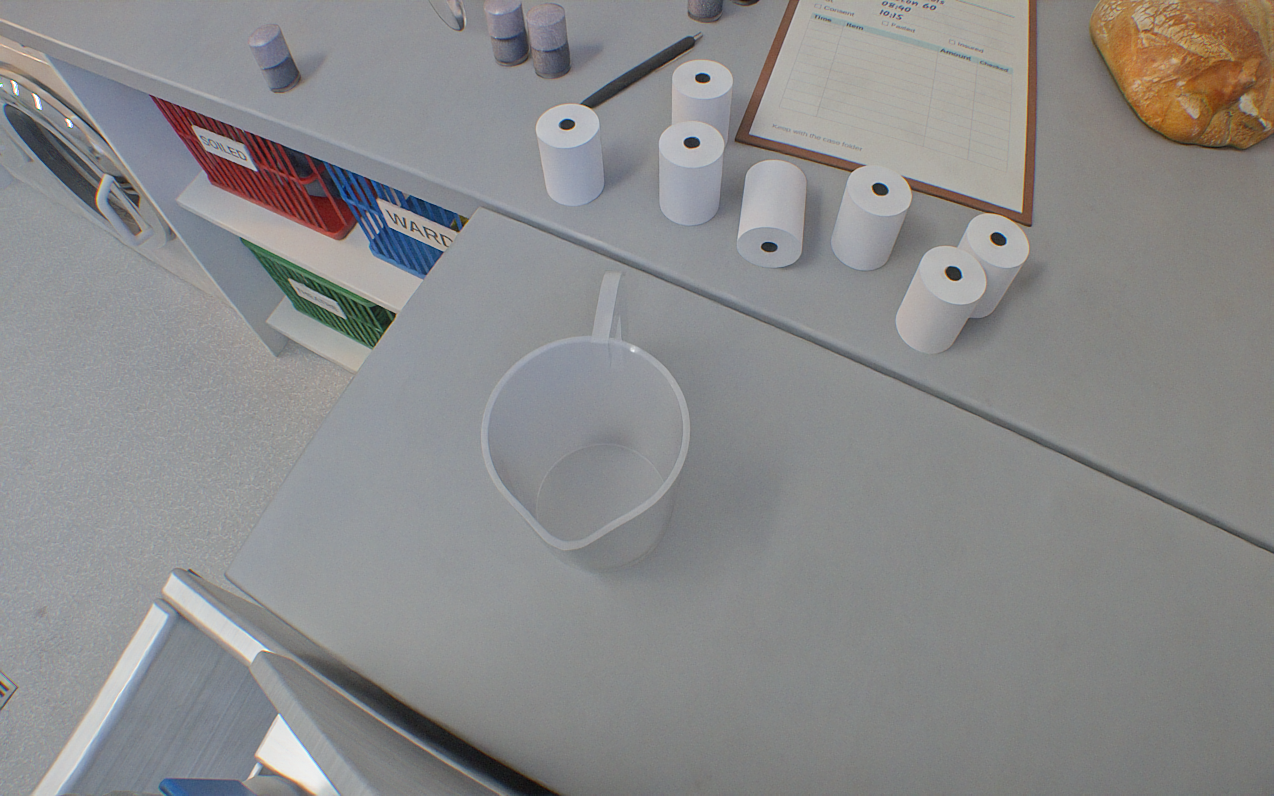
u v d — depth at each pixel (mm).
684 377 470
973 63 600
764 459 445
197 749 439
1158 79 535
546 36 553
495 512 433
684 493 437
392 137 570
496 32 570
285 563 418
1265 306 491
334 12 654
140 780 389
